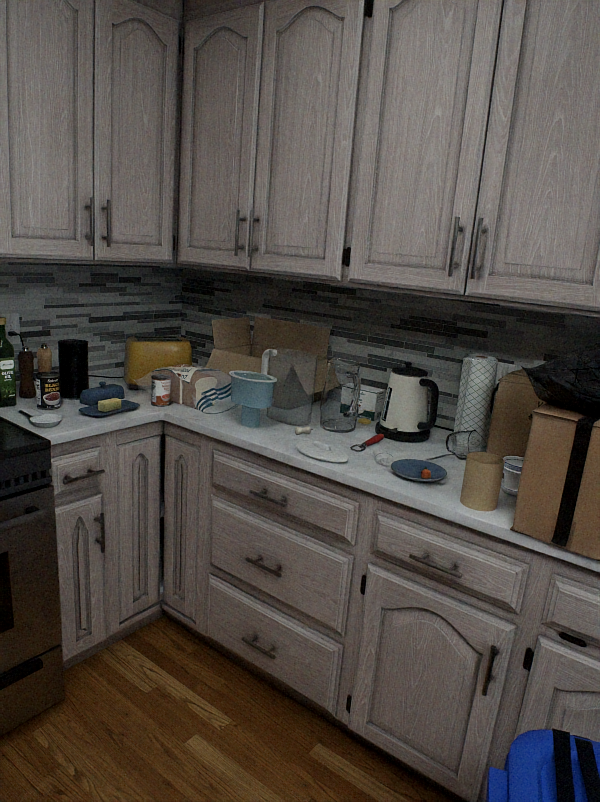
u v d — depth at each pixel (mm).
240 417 1961
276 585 1763
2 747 1646
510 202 1452
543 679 1290
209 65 1973
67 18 1697
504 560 1316
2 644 1574
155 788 1567
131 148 1971
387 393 1868
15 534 1539
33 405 1908
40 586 1636
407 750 1558
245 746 1733
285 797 1574
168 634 2212
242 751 1714
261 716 1853
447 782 1494
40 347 2030
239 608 1885
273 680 1985
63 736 1707
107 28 1802
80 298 2303
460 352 1939
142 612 2122
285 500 1682
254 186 1951
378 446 1775
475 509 1368
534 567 1285
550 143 1369
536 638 1308
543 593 1282
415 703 1518
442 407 2011
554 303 1428
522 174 1420
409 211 1617
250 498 1778
